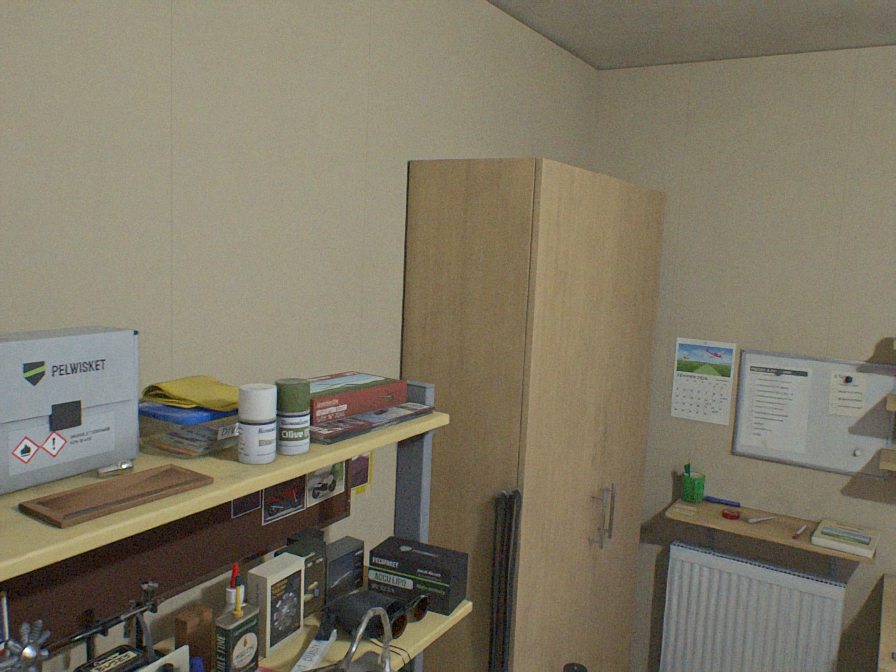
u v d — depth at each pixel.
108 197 1.161
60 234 1.102
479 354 1.762
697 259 2.690
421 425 1.320
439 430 1.840
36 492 0.896
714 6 2.034
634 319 2.320
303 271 1.555
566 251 1.797
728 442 2.684
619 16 2.158
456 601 1.380
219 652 1.067
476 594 1.821
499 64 2.174
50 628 1.142
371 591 1.341
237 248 1.395
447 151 1.982
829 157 2.442
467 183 1.742
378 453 1.852
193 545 1.366
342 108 1.607
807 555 2.574
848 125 2.406
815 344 2.508
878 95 2.356
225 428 1.093
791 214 2.515
